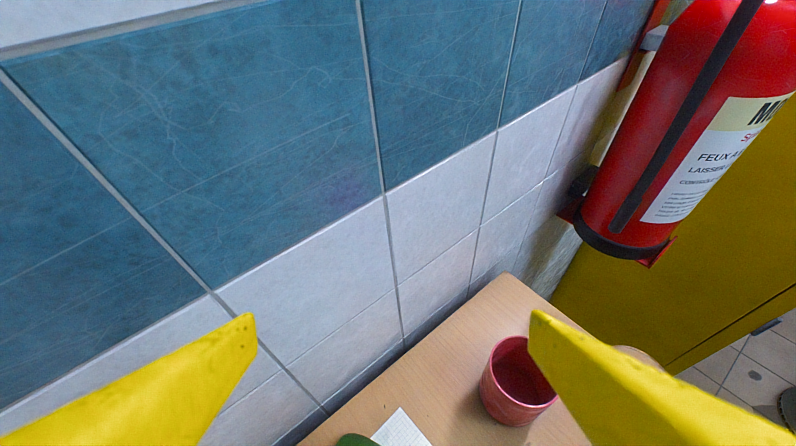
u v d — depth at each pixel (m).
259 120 0.172
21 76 0.112
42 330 0.162
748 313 0.753
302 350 0.328
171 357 0.075
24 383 0.171
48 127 0.124
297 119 0.185
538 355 0.100
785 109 0.548
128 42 0.124
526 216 0.538
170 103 0.143
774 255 0.658
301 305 0.285
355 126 0.214
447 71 0.239
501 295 0.534
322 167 0.216
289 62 0.165
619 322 1.068
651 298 0.929
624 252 0.547
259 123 0.173
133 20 0.122
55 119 0.123
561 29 0.301
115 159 0.142
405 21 0.194
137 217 0.162
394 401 0.436
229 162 0.174
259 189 0.195
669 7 0.430
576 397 0.079
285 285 0.258
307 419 0.434
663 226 0.496
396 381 0.453
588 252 1.025
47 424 0.053
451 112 0.268
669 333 0.940
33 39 0.110
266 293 0.249
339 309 0.329
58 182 0.134
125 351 0.199
